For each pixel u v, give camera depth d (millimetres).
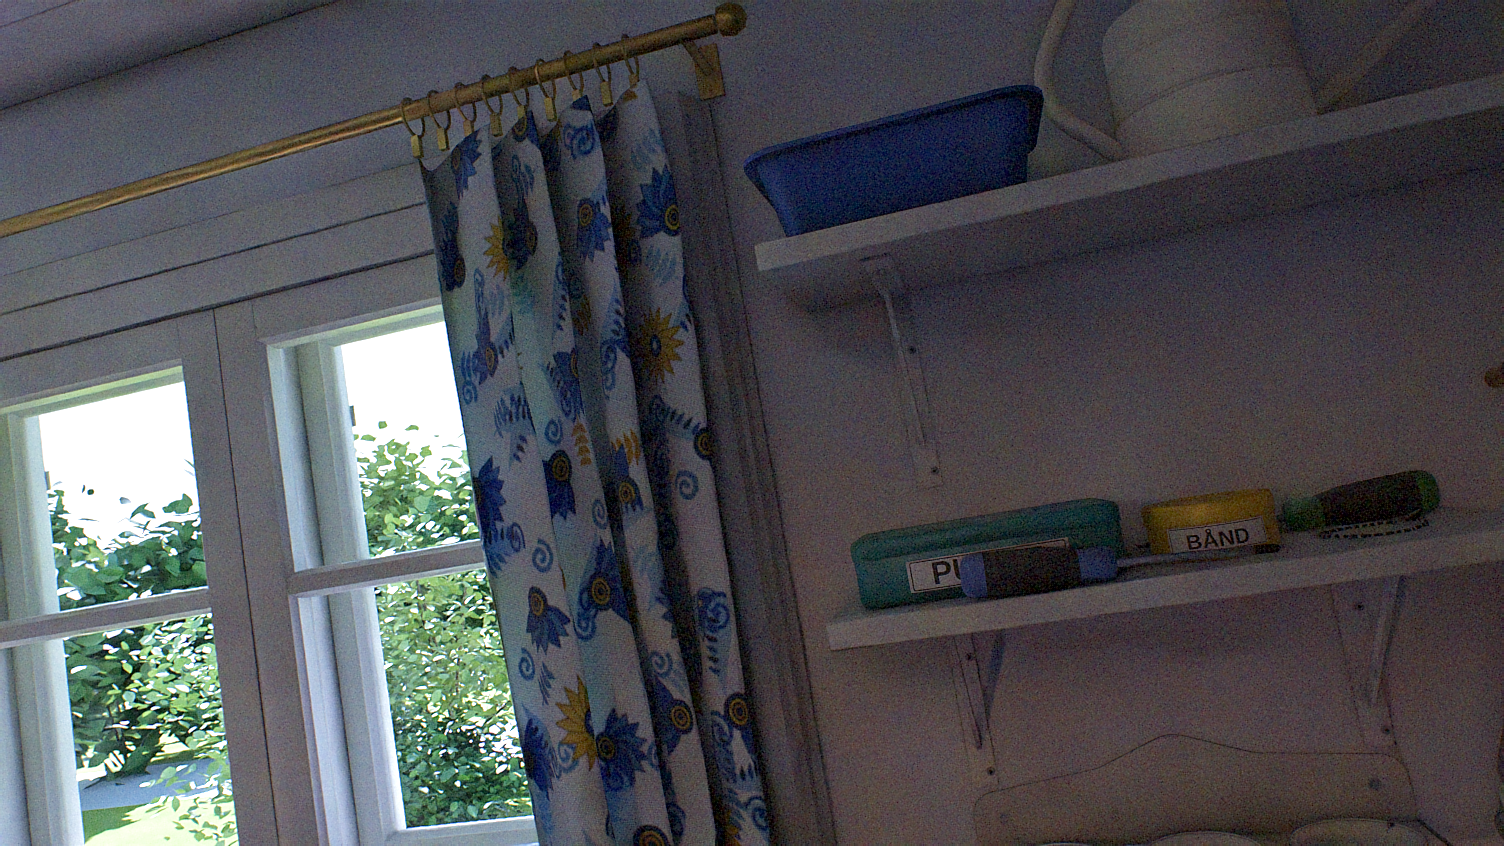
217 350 961
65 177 1065
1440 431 746
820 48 874
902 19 858
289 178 998
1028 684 806
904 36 857
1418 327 753
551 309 822
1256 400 777
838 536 849
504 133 943
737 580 818
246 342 954
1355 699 748
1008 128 671
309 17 1002
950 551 693
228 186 1015
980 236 687
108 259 986
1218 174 628
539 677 809
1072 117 723
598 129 861
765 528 834
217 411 958
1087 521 675
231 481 950
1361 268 764
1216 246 789
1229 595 619
